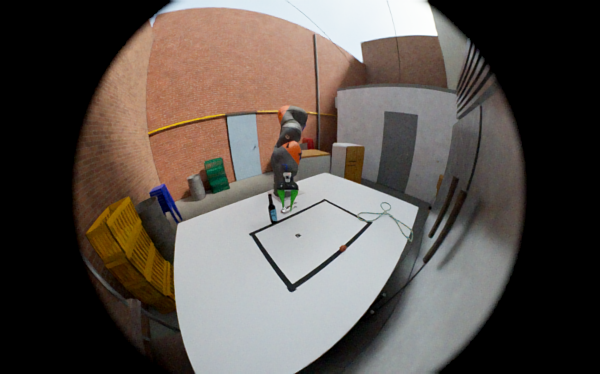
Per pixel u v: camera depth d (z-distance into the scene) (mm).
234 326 333
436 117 1701
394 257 605
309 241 795
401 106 2277
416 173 2550
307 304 449
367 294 453
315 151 2965
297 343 294
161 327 431
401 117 2398
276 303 454
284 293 500
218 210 1114
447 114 1450
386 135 2897
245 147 3867
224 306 407
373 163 3477
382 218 936
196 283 478
